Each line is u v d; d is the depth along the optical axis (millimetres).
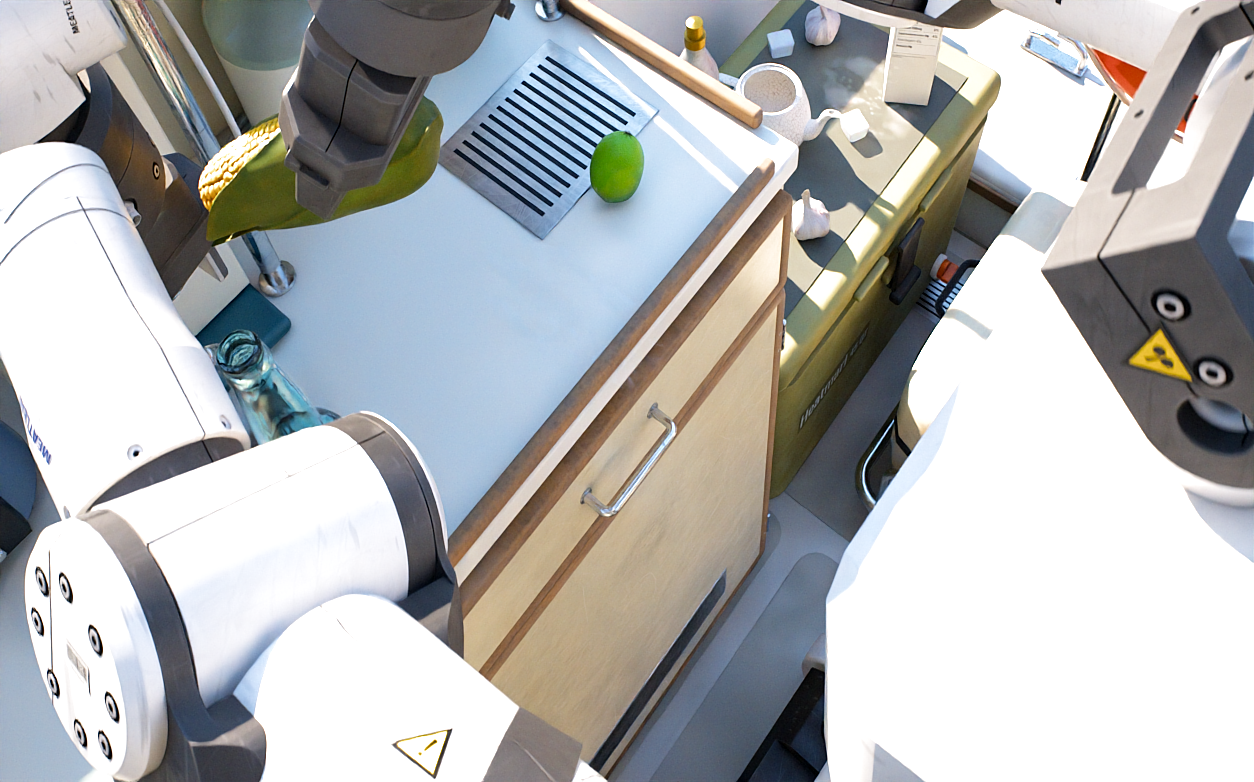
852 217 1530
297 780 317
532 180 973
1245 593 286
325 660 339
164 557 332
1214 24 250
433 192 976
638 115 1002
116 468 380
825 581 1723
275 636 351
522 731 325
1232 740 267
